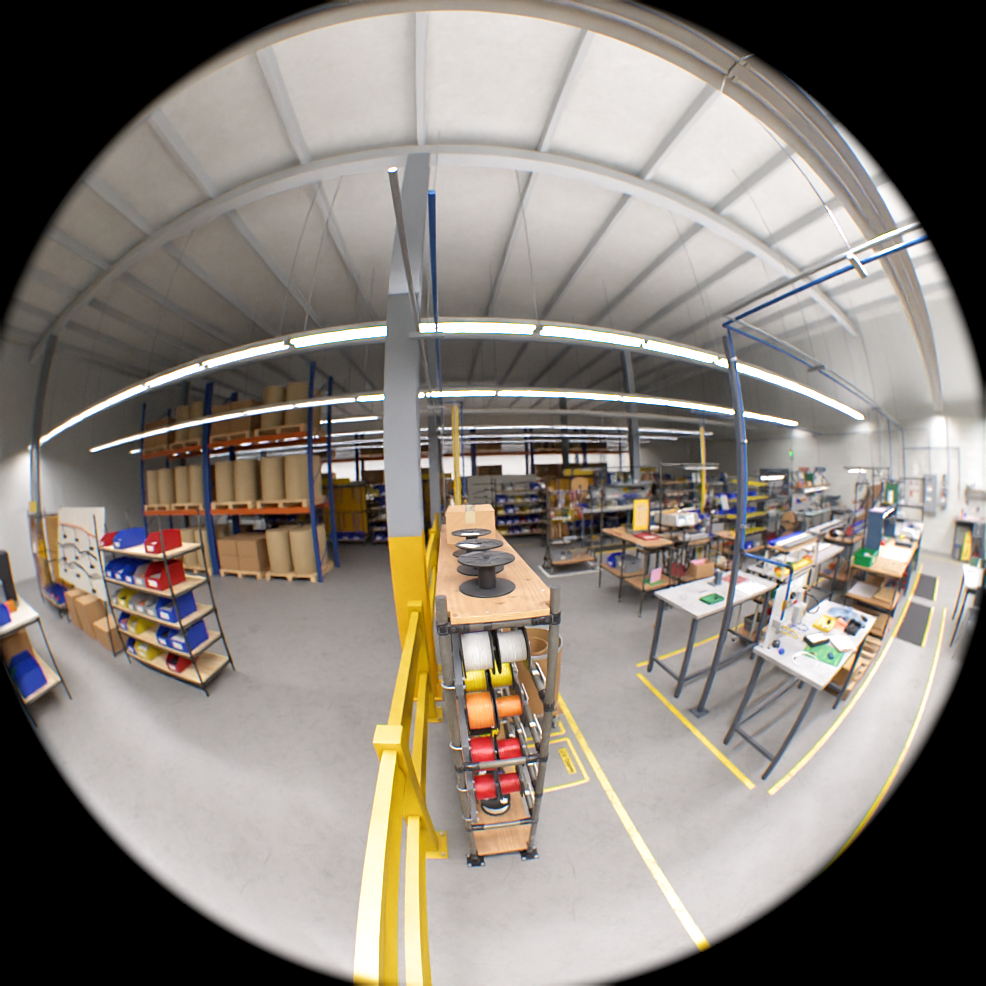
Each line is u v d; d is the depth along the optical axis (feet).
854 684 2.922
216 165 4.302
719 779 3.216
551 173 7.994
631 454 29.332
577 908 1.369
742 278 13.556
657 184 8.276
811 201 4.155
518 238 14.298
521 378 44.775
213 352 21.709
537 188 10.094
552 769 4.915
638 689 7.283
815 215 4.663
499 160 7.422
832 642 3.020
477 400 58.932
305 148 5.634
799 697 4.211
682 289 17.352
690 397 39.732
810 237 6.512
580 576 18.125
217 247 9.413
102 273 4.851
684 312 20.779
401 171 8.572
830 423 17.051
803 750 2.564
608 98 4.127
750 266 11.933
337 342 8.853
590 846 2.693
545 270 17.652
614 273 17.112
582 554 20.206
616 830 2.923
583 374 42.165
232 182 5.746
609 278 17.841
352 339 8.872
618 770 4.504
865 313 8.911
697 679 6.944
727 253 11.660
